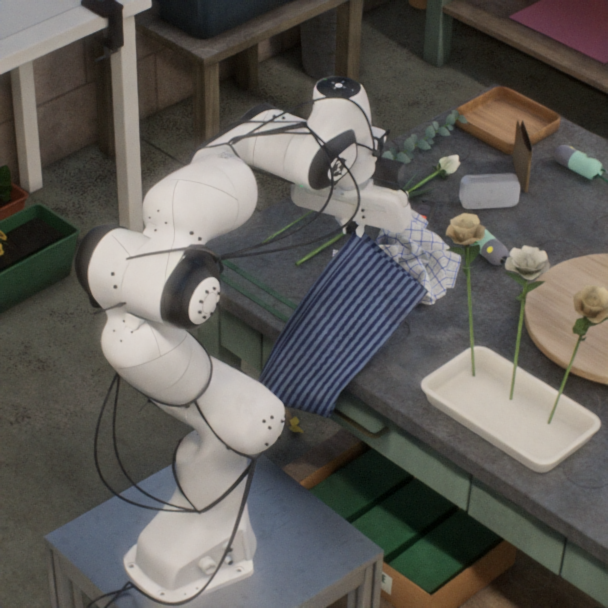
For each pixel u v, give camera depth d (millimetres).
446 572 3447
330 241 3276
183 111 5280
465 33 5663
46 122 4963
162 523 2857
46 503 4003
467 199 3360
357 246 2948
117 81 4364
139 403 4271
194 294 2401
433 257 3217
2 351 4414
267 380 3062
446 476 2980
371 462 3688
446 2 5364
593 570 2799
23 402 4267
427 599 3388
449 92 5383
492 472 2823
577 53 5154
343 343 3000
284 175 2726
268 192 4961
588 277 3135
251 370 4371
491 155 3524
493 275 3221
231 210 2496
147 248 2437
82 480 4063
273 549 2937
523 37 5220
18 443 4155
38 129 4954
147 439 4173
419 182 3407
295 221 3323
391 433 3042
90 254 2462
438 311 3138
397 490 3655
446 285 3193
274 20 4661
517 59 5543
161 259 2420
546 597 3508
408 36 5642
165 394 2560
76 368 4368
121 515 2993
